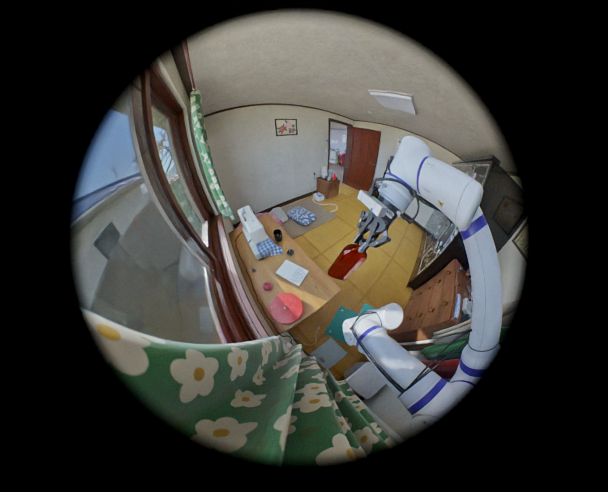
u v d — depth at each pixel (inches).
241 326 13.84
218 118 32.27
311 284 29.36
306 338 38.96
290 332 41.17
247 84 13.65
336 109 52.94
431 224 53.95
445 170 2.42
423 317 18.78
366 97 21.43
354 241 13.89
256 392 2.07
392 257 63.12
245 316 16.17
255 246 35.15
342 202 108.70
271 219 48.43
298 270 32.03
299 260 34.60
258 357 4.67
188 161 19.54
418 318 21.22
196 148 22.37
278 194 96.57
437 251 29.09
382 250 67.83
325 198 114.27
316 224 87.28
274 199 97.33
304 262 34.06
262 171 75.45
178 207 11.08
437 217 44.36
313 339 38.42
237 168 63.11
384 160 83.53
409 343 17.77
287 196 103.42
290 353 10.69
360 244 13.22
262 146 62.62
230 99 21.05
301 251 36.78
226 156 53.20
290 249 35.76
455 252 17.01
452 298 9.68
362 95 20.80
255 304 25.63
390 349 7.69
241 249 38.23
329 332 39.69
